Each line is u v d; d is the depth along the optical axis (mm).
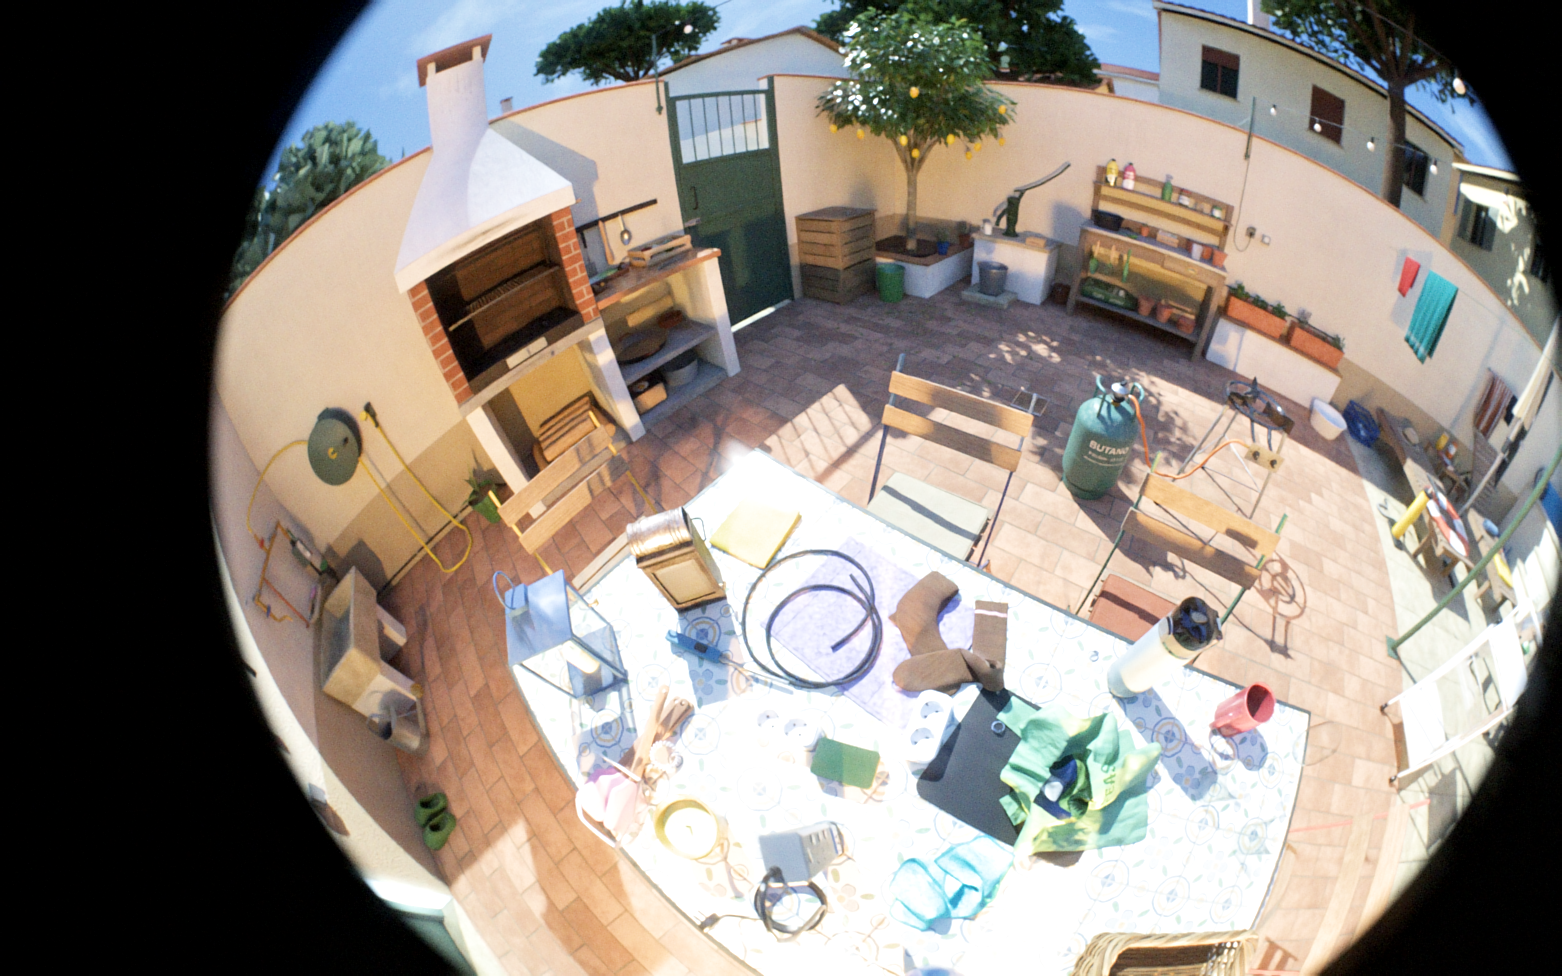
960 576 776
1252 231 2305
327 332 601
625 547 1134
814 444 2190
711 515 891
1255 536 717
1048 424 2294
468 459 1663
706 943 495
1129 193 2878
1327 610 1173
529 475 1913
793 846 256
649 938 451
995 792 464
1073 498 1872
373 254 741
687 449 2170
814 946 268
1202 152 2232
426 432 1360
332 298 577
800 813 445
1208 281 2495
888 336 3102
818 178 3280
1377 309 1739
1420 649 728
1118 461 1653
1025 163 3270
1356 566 1294
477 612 1255
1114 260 3345
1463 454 1258
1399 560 1204
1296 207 1919
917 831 426
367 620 687
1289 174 1802
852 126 3078
